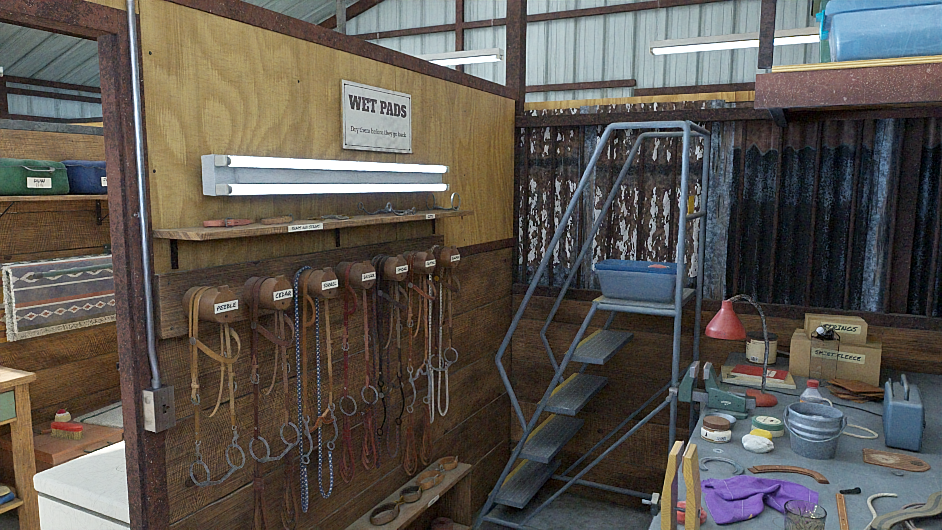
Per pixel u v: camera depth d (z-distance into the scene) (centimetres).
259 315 202.4
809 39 441.8
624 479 368.0
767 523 164.5
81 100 809.7
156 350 172.9
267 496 214.0
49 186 346.1
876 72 186.9
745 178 328.9
